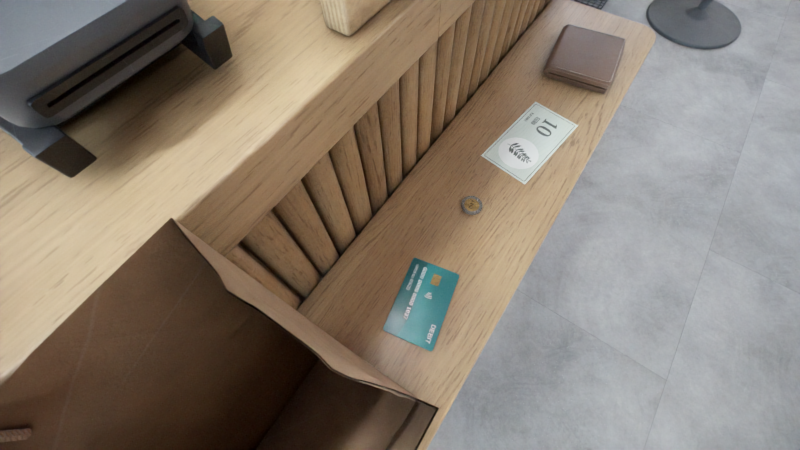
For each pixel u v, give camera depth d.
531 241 0.384
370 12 0.181
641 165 1.240
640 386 0.919
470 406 0.909
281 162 0.166
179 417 0.171
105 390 0.121
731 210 1.148
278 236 0.262
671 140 1.287
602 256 1.088
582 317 1.004
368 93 0.199
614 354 0.957
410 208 0.407
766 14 1.602
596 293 1.035
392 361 0.331
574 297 1.031
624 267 1.069
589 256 1.089
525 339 0.981
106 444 0.133
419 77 0.336
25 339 0.114
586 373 0.937
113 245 0.129
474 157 0.438
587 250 1.098
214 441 0.220
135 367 0.128
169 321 0.131
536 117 0.465
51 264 0.126
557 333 0.986
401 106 0.335
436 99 0.395
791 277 1.040
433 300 0.356
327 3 0.168
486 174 0.426
